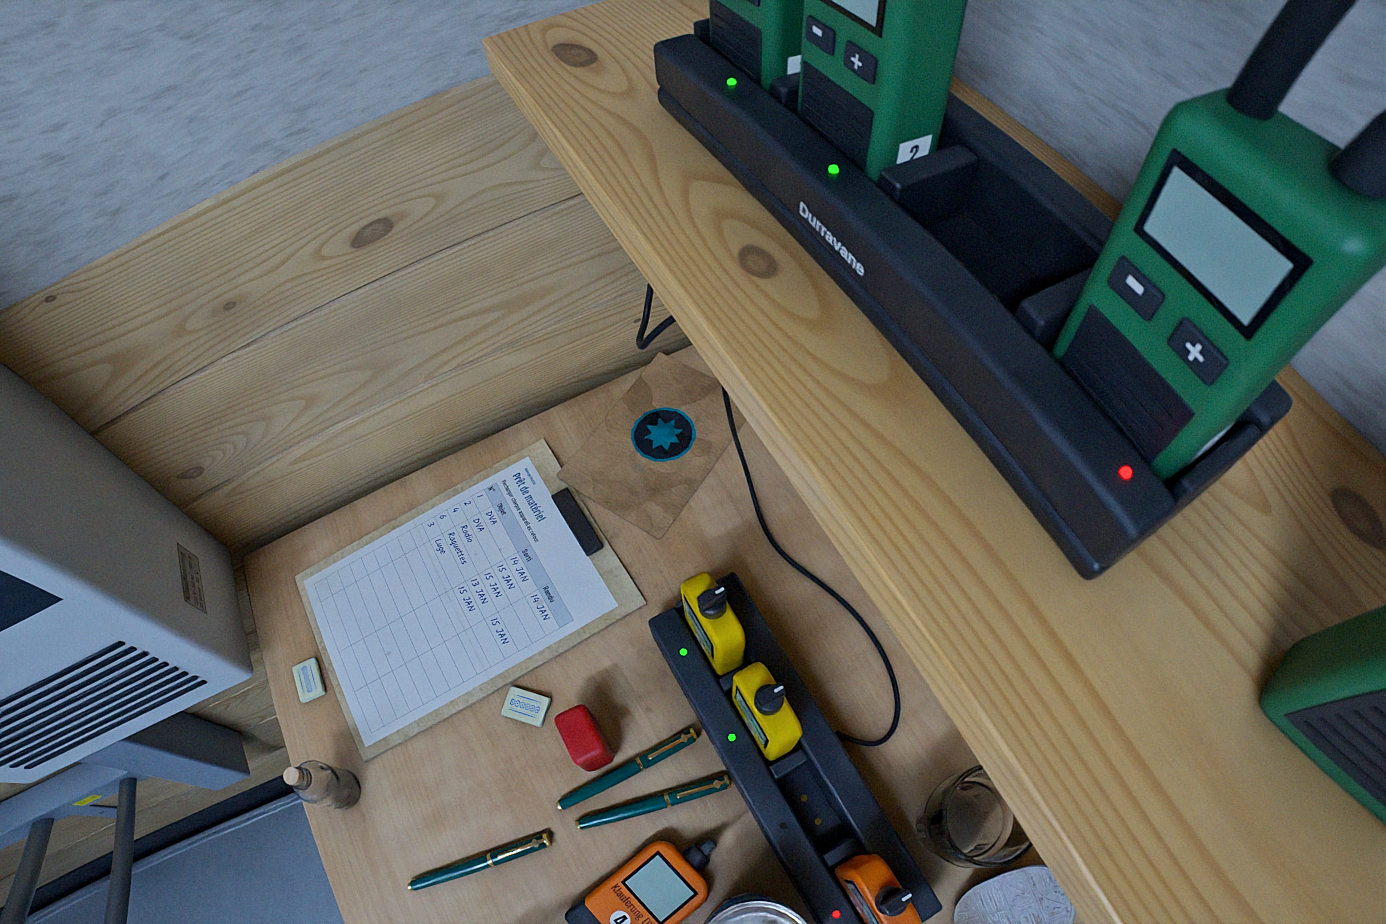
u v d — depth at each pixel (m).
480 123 0.523
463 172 0.551
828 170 0.259
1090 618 0.206
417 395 0.724
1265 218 0.126
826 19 0.235
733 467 0.769
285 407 0.641
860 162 0.263
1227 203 0.132
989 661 0.202
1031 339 0.213
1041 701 0.194
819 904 0.510
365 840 0.583
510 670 0.663
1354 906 0.155
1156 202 0.151
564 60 0.388
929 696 0.633
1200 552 0.214
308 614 0.698
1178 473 0.194
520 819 0.594
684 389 0.823
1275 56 0.119
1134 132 0.278
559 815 0.595
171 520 0.627
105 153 0.381
